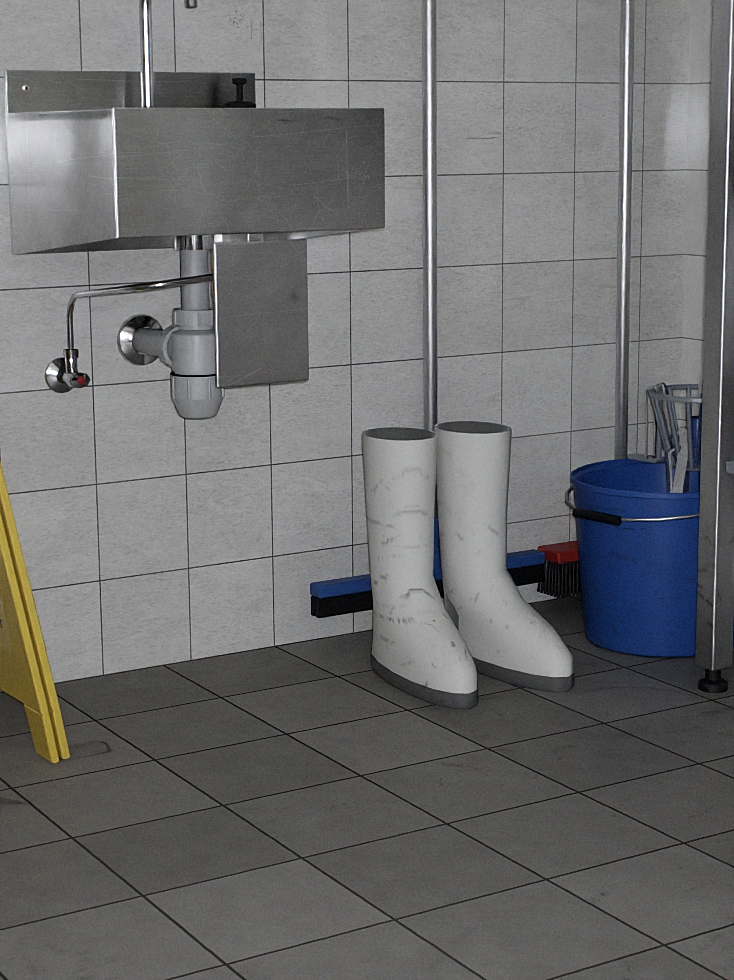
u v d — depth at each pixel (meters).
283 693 2.742
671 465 3.012
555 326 3.189
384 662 2.792
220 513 2.903
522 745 2.501
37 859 2.120
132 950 1.882
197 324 2.584
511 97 3.066
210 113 2.368
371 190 2.511
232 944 1.894
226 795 2.321
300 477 2.969
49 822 2.234
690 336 3.322
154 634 2.876
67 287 2.710
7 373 2.683
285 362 2.470
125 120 2.309
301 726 2.588
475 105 3.031
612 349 3.262
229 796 2.317
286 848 2.147
